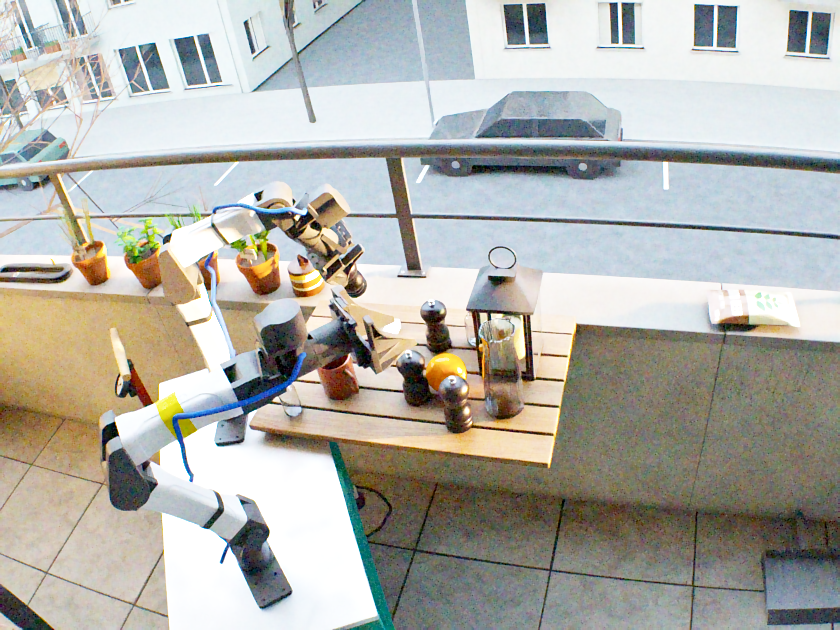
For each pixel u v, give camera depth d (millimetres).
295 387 1534
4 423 2711
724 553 1830
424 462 2134
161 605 1962
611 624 1735
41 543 2189
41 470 2466
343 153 1641
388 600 1896
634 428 1789
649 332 1551
